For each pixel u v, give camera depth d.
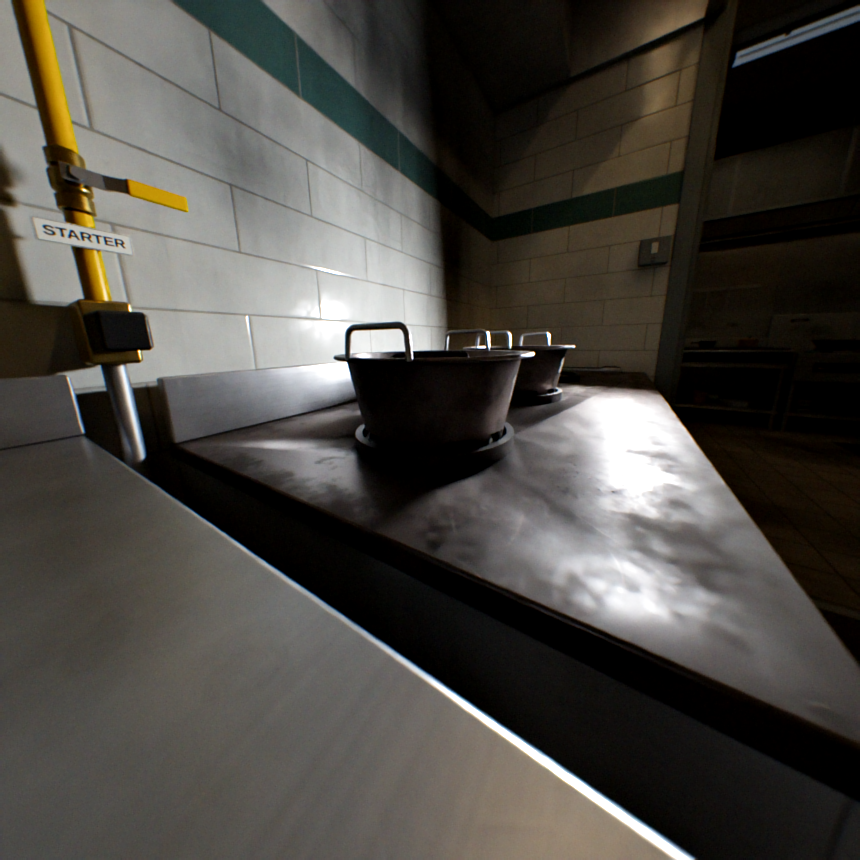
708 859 0.128
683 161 0.990
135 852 0.058
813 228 2.979
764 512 1.605
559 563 0.172
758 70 2.039
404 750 0.072
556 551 0.181
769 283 3.270
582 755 0.152
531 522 0.211
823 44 1.865
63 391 0.322
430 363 0.259
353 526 0.214
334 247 0.645
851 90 2.222
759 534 0.193
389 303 0.814
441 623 0.190
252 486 0.289
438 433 0.296
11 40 0.297
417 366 0.269
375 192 0.727
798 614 0.138
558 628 0.141
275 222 0.530
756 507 1.653
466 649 0.182
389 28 0.713
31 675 0.091
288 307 0.569
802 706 0.104
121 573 0.131
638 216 1.078
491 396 0.299
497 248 1.365
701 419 3.428
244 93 0.470
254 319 0.519
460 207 1.095
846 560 1.254
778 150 2.443
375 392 0.299
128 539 0.154
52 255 0.330
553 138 1.173
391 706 0.081
